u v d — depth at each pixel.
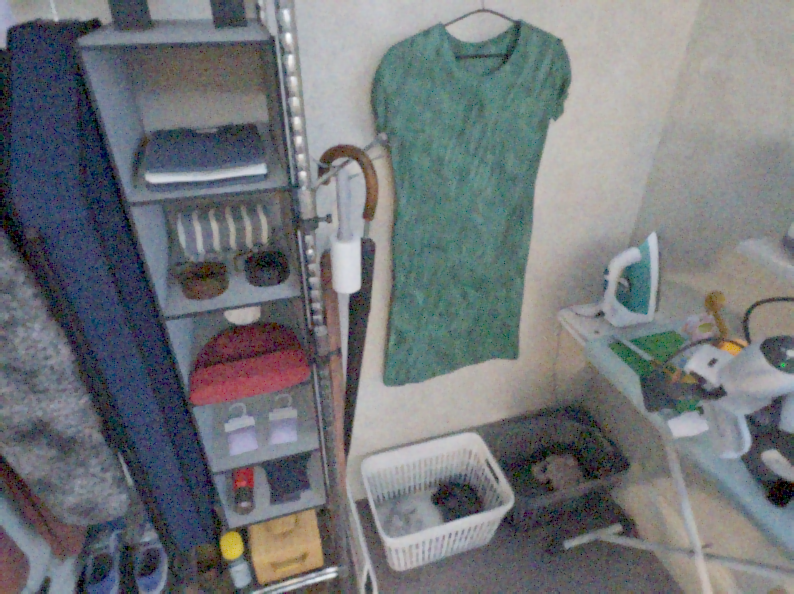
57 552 1.012
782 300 0.715
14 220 0.546
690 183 1.372
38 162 0.558
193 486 0.871
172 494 0.848
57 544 1.009
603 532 1.763
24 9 0.881
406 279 1.314
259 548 1.220
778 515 0.910
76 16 0.907
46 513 0.947
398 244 1.257
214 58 0.884
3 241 0.583
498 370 1.778
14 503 1.029
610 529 1.772
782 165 1.130
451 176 1.203
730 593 1.442
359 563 1.443
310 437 1.093
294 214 0.767
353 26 1.053
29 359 0.643
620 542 1.615
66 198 0.555
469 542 1.754
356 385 1.146
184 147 0.790
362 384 1.614
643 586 1.635
